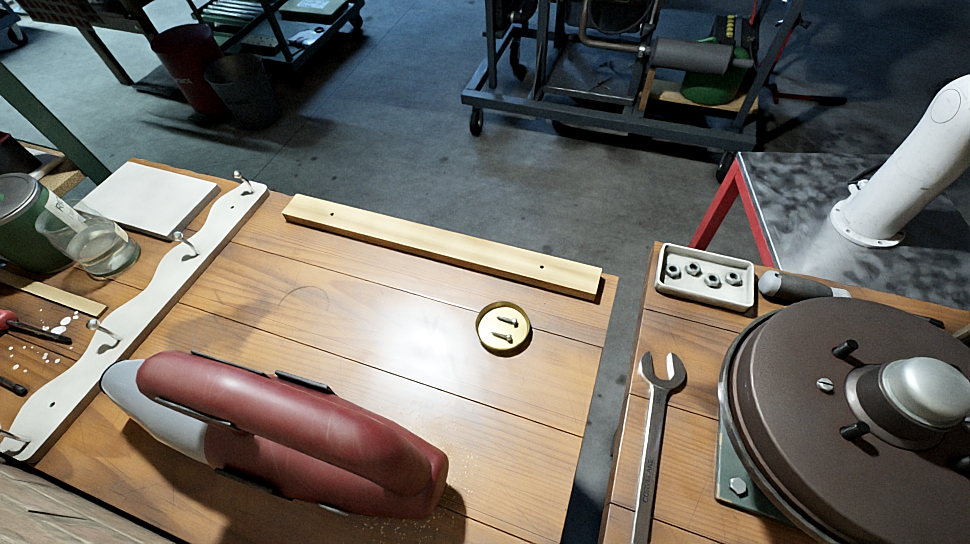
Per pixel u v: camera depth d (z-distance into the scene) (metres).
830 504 0.320
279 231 0.692
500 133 2.136
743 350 0.418
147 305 0.606
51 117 0.728
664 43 1.641
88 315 0.617
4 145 0.726
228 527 0.457
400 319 0.591
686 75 1.810
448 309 0.596
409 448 0.363
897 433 0.334
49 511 0.385
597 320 0.576
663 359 0.541
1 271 0.664
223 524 0.459
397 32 2.752
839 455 0.335
